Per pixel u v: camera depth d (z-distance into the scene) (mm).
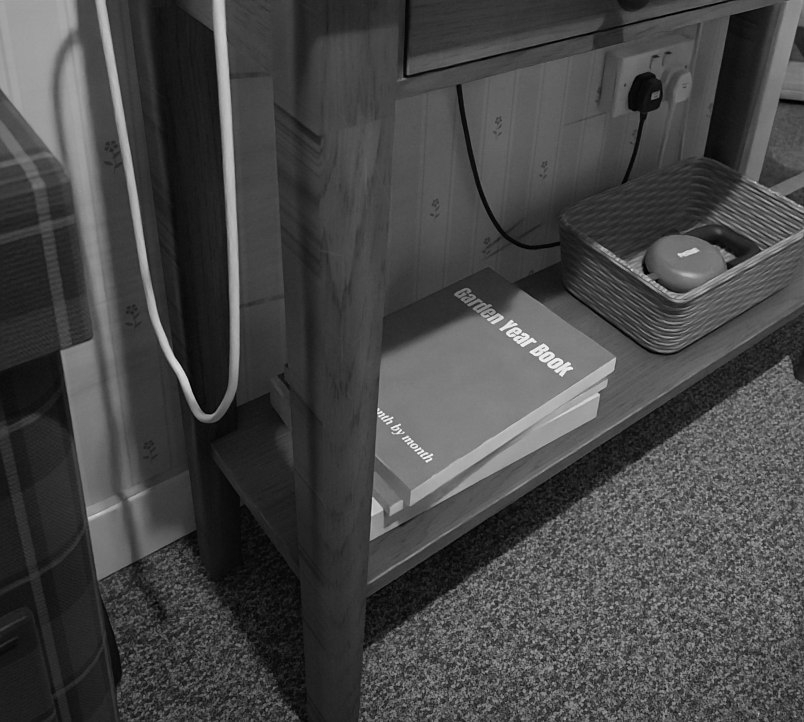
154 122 719
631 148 1314
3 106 452
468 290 1023
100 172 778
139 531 954
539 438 902
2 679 507
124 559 956
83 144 758
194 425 861
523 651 928
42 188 401
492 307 1000
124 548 950
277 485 837
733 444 1215
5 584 497
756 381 1331
